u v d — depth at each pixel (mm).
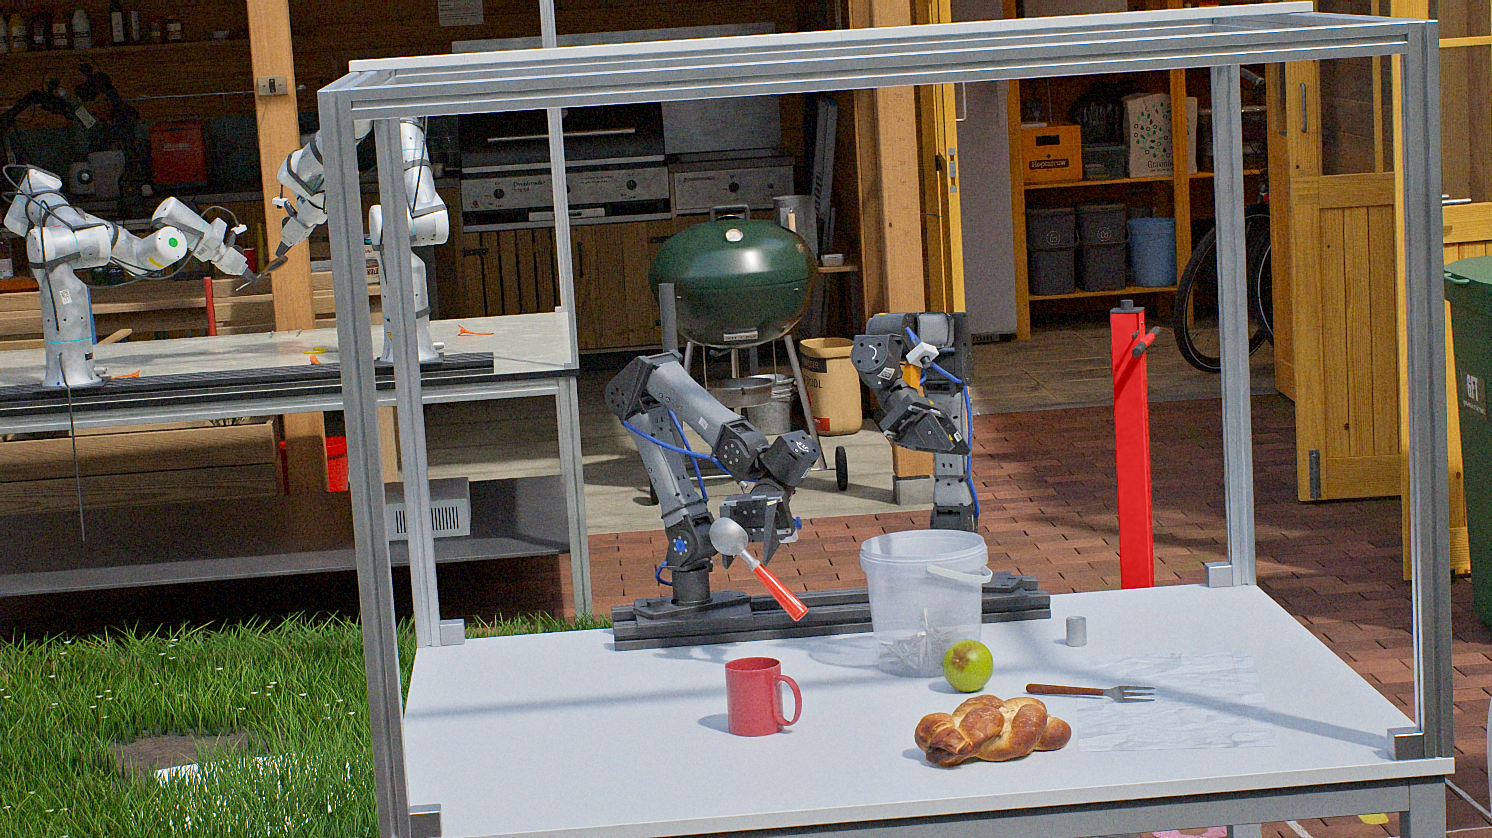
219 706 7312
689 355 9696
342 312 3586
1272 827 5853
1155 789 3762
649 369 4652
